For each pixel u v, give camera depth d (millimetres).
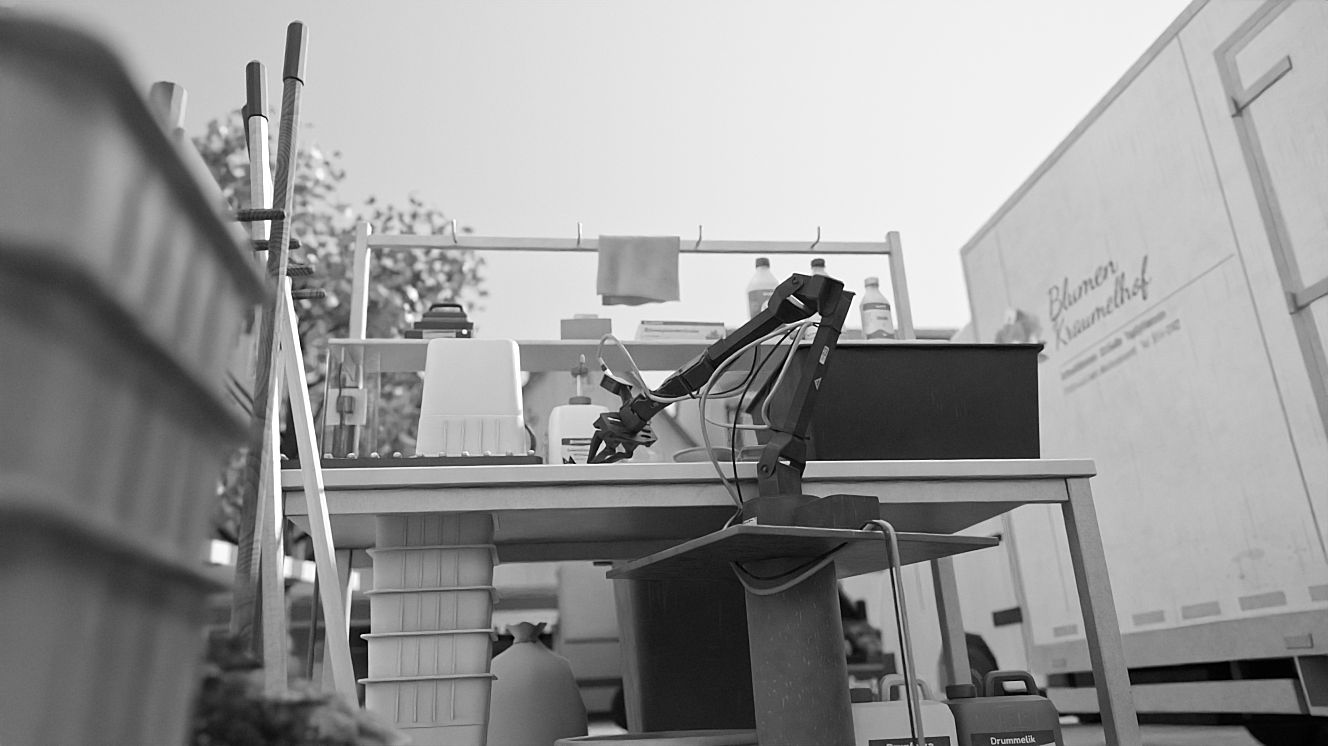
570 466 1505
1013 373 1717
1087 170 3979
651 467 1520
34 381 265
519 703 2033
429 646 1545
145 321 308
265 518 1160
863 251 2382
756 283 2222
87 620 290
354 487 1463
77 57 292
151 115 322
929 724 1514
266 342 1150
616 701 12970
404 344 2018
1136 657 3661
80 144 291
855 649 11657
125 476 321
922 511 1863
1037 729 1553
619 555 2053
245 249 417
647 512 1767
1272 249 2978
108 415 301
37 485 265
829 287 1473
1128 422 3714
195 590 382
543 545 2042
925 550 1350
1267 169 2995
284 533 1455
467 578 1589
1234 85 3134
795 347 1445
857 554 1365
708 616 2200
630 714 2382
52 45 286
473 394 1615
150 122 325
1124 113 3727
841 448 1648
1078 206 4046
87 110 294
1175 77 3428
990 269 4812
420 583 1574
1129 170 3699
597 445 1681
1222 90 3194
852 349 1692
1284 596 2941
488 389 1623
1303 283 2860
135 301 300
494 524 1788
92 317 292
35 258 263
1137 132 3648
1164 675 3725
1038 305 4364
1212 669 3496
